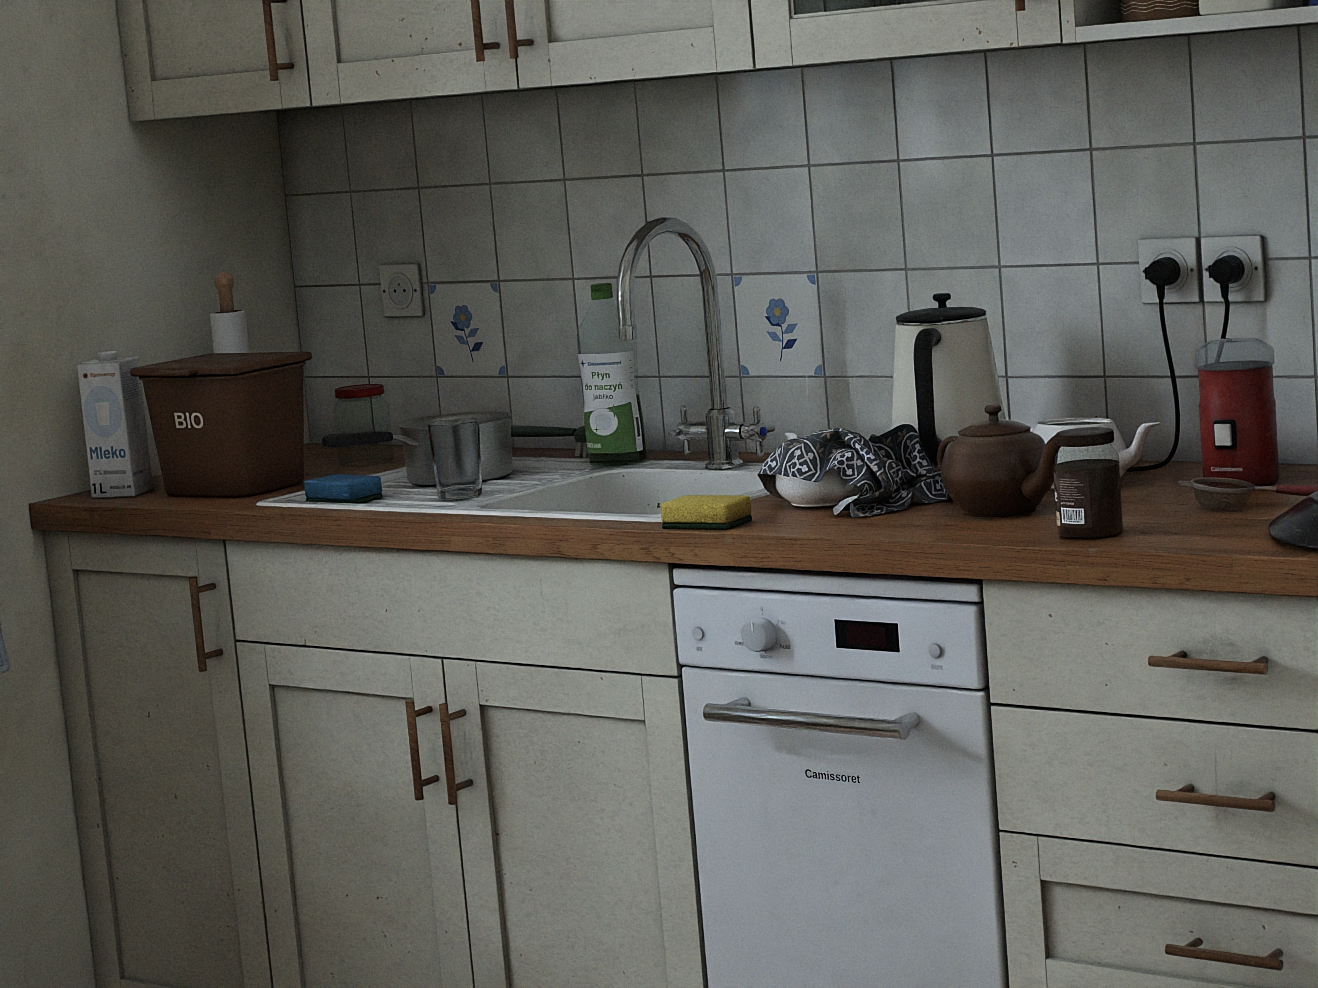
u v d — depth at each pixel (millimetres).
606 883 3616
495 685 3667
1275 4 3165
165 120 4364
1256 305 3533
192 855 4114
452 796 3691
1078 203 3664
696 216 4054
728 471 3875
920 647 3232
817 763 3358
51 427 4202
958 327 3568
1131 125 3598
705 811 3479
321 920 3965
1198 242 3567
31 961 4199
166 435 4085
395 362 4475
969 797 3230
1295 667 2947
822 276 3935
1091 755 3121
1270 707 2973
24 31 4142
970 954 3267
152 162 4345
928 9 3390
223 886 4083
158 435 4095
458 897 3776
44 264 4183
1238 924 3051
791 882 3414
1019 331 3753
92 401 4134
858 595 3302
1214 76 3515
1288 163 3473
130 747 4160
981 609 3186
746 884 3458
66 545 4159
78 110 4227
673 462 4004
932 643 3221
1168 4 3246
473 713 3700
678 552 3415
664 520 3435
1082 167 3652
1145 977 3127
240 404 4007
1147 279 3611
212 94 4179
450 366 4402
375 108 4408
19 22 4134
